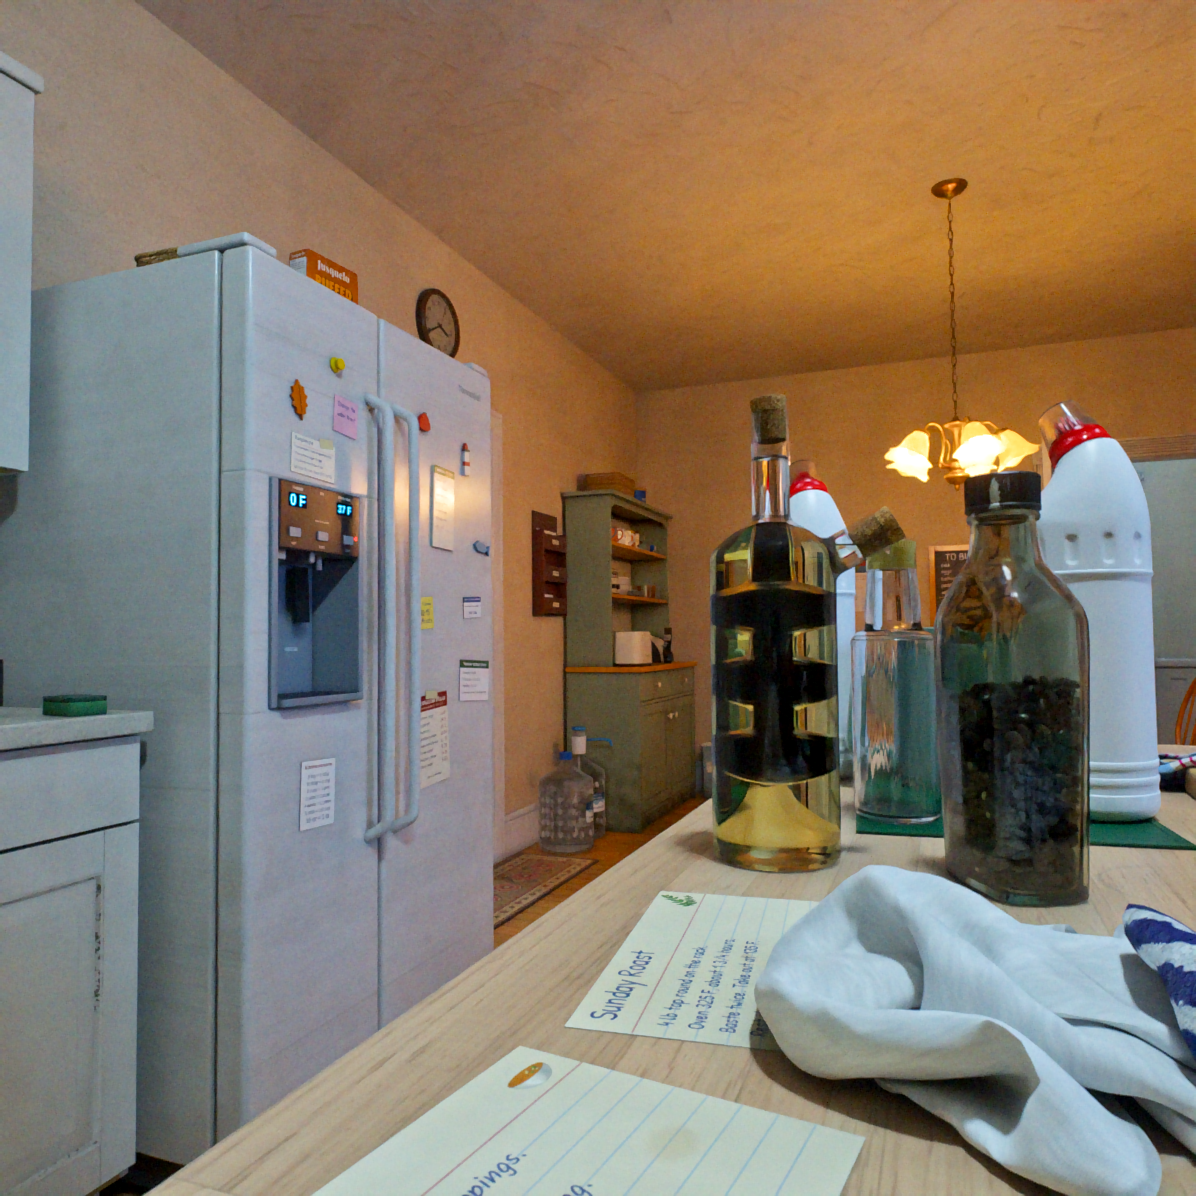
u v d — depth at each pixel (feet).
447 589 7.159
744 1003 0.960
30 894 4.538
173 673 5.299
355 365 6.102
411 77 8.782
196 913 5.169
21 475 5.852
